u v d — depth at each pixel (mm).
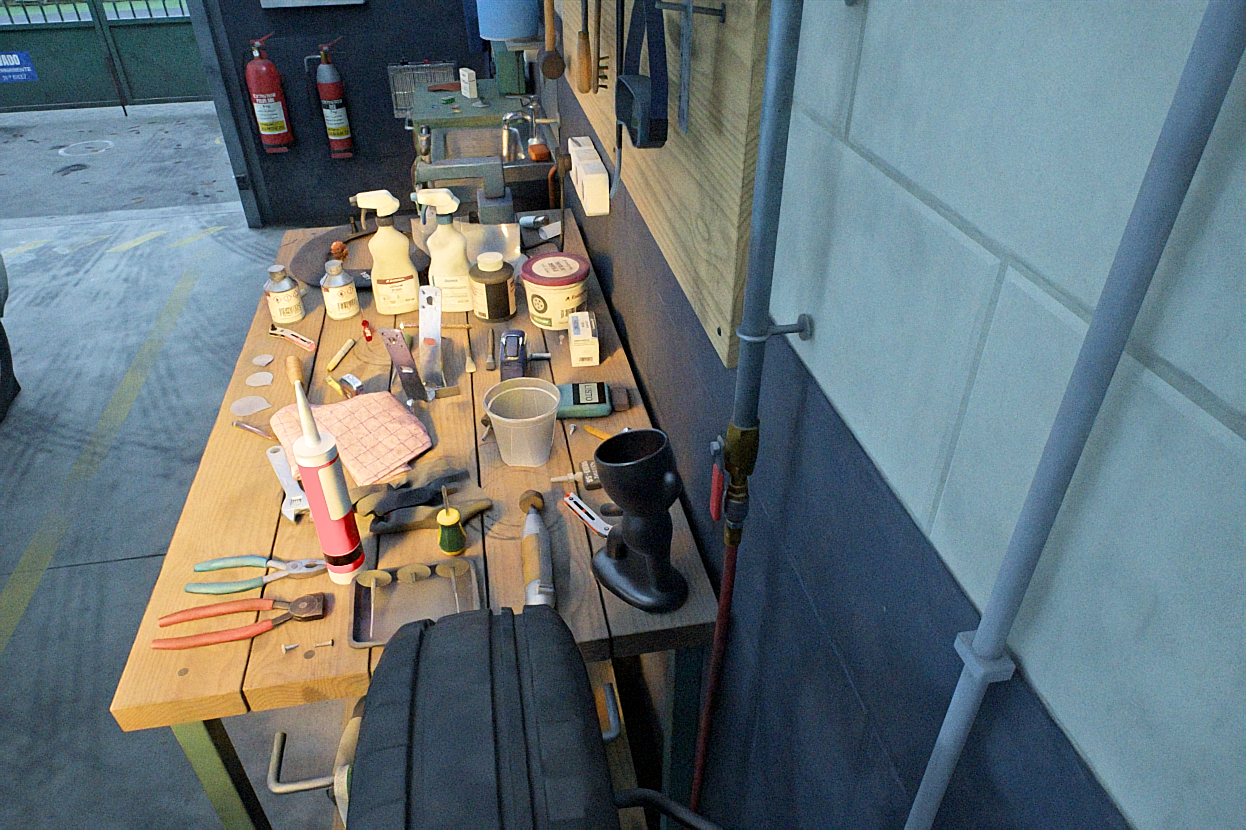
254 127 4083
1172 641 350
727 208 809
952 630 527
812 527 750
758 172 615
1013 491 448
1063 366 398
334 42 3954
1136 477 360
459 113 2861
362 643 991
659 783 1794
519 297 1763
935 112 484
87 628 2172
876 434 603
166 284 3849
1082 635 406
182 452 2790
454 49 4148
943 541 526
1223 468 316
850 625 689
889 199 548
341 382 1417
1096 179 365
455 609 1054
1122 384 362
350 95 4188
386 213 1599
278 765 1008
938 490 531
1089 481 389
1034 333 417
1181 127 292
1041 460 385
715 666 943
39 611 2223
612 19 1285
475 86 3006
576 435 1356
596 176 1614
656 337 1348
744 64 717
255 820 1154
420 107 2932
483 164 1846
